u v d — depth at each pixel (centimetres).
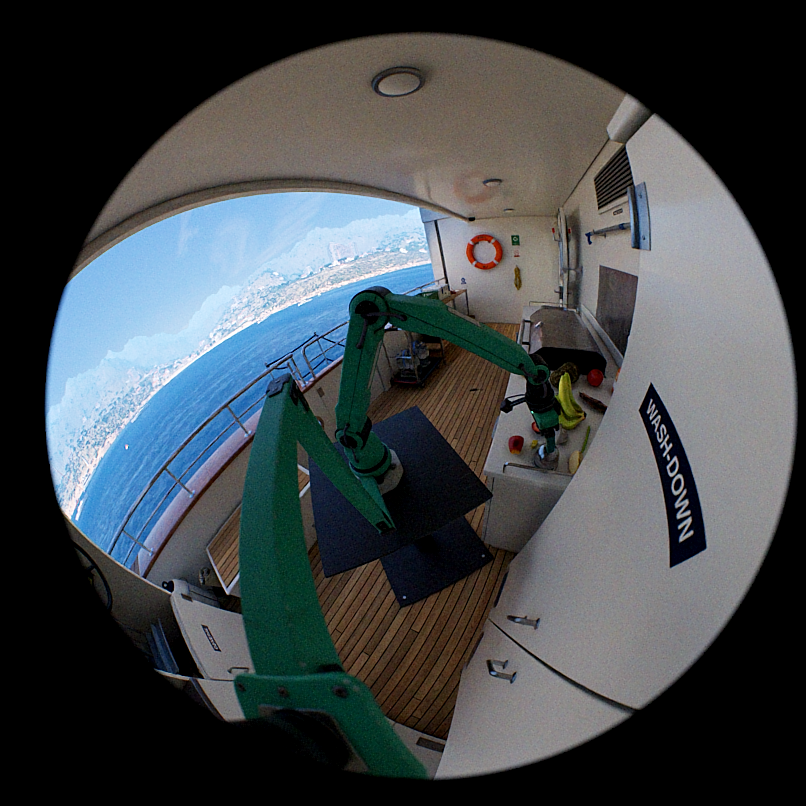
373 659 64.1
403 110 27.8
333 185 81.3
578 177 74.1
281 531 7.8
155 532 58.4
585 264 133.8
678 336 7.7
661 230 5.8
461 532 125.1
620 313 78.9
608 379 79.0
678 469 7.0
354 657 64.5
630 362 16.4
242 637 40.7
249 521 7.8
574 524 25.1
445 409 230.4
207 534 91.3
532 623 19.4
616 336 87.3
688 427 6.7
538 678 8.3
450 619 82.2
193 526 82.1
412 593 97.8
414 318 32.9
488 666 16.9
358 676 53.5
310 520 129.3
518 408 78.1
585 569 15.5
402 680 52.2
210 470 106.9
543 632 15.7
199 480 99.7
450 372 290.0
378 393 271.7
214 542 89.8
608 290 91.6
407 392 271.2
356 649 69.3
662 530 6.7
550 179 92.4
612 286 84.2
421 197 150.9
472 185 125.9
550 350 88.2
